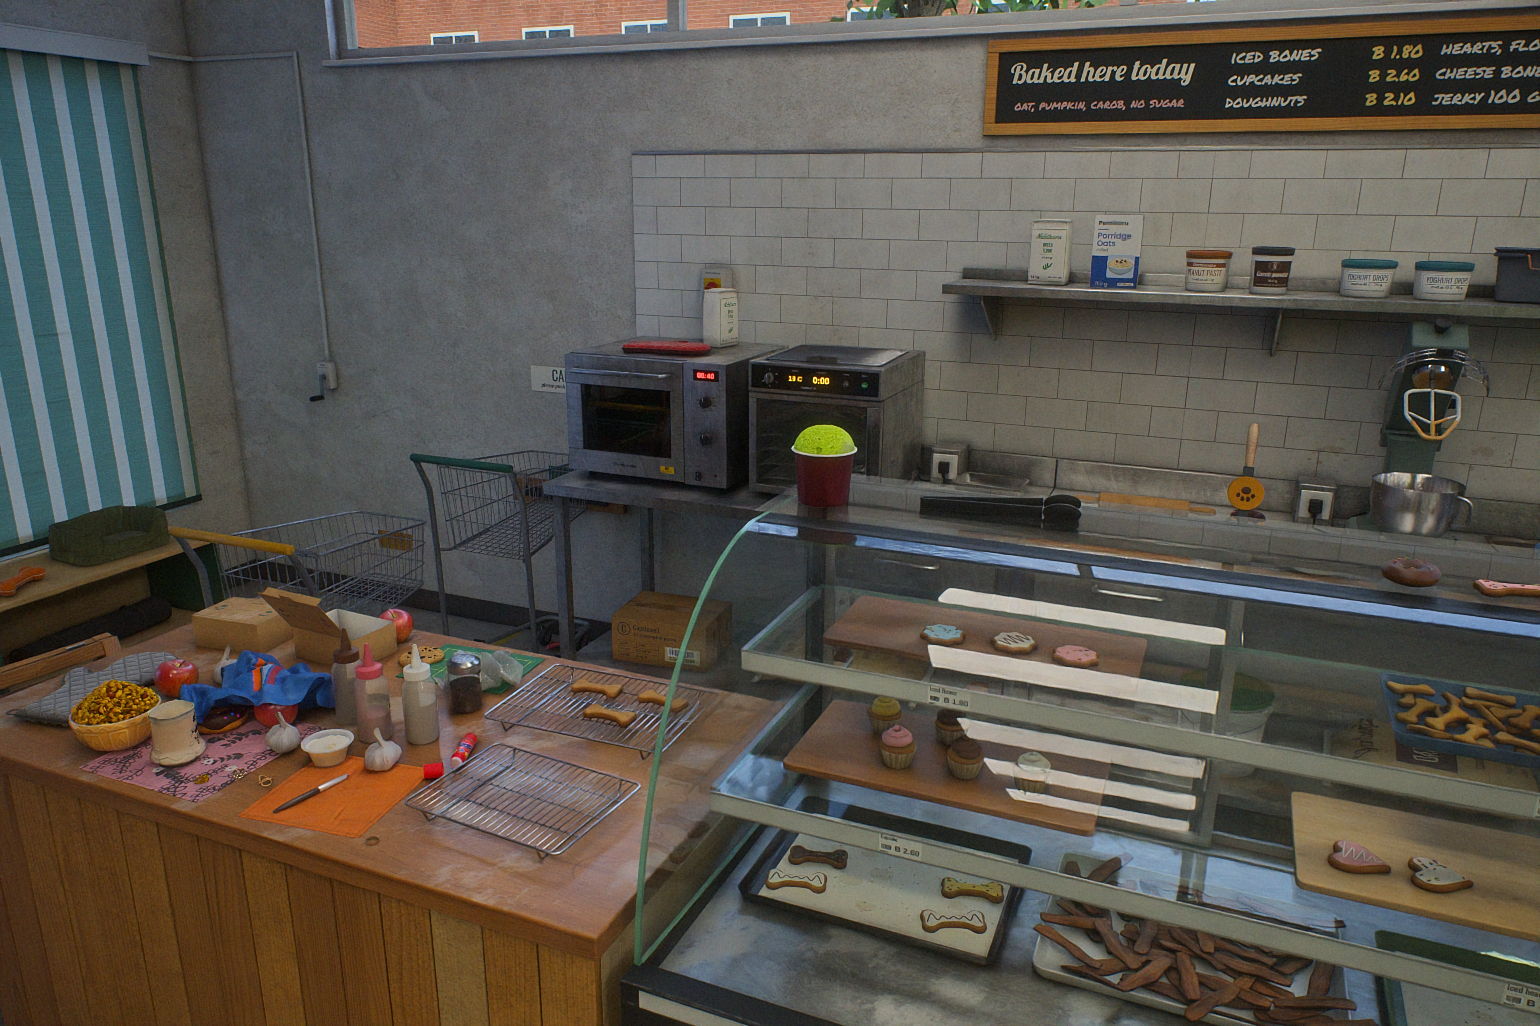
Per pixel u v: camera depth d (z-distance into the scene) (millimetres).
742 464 3605
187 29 4651
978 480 3678
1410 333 2914
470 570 4813
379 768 1807
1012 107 3409
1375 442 3257
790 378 3332
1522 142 2937
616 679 2178
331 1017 1727
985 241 3555
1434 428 2811
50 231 4215
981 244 3563
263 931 1739
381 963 1642
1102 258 3250
